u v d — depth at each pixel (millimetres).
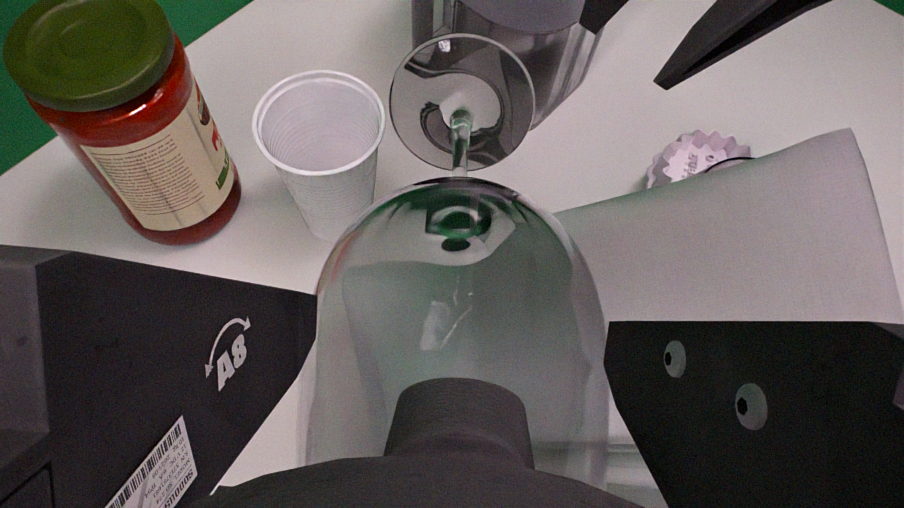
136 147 303
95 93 269
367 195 371
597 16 168
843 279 203
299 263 401
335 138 387
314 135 382
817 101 492
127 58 280
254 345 106
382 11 504
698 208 219
